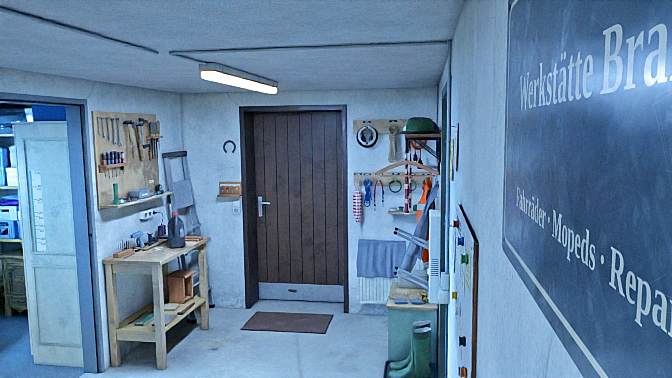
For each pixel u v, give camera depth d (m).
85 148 3.747
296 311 5.230
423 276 4.385
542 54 0.486
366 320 4.962
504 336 0.728
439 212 3.687
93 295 3.876
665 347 0.234
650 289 0.250
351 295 5.139
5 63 2.824
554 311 0.434
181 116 5.207
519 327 0.615
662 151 0.239
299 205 5.413
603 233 0.317
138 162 4.400
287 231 5.467
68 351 4.042
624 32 0.286
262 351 4.294
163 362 3.966
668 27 0.234
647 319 0.253
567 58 0.400
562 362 0.423
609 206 0.307
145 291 4.561
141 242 4.279
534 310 0.532
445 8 1.643
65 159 3.855
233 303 5.353
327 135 5.281
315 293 5.494
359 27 1.934
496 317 0.810
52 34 2.004
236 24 1.854
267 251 5.529
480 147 1.066
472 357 1.119
